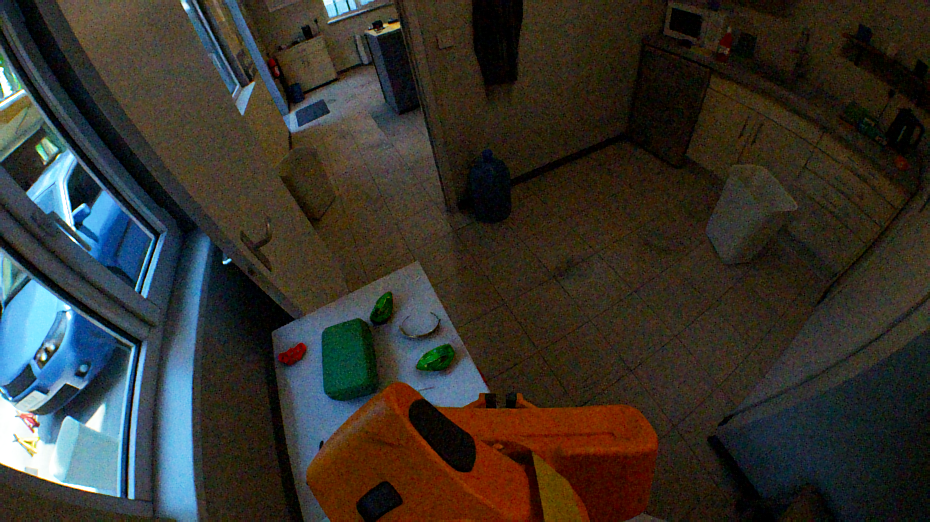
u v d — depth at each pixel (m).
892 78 0.673
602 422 0.179
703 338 1.349
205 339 0.799
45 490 0.213
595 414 0.190
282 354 0.865
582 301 1.626
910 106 0.627
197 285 0.803
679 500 0.951
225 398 0.763
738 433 0.883
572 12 1.500
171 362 0.641
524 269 1.825
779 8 1.137
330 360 0.768
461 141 1.848
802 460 0.601
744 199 1.306
